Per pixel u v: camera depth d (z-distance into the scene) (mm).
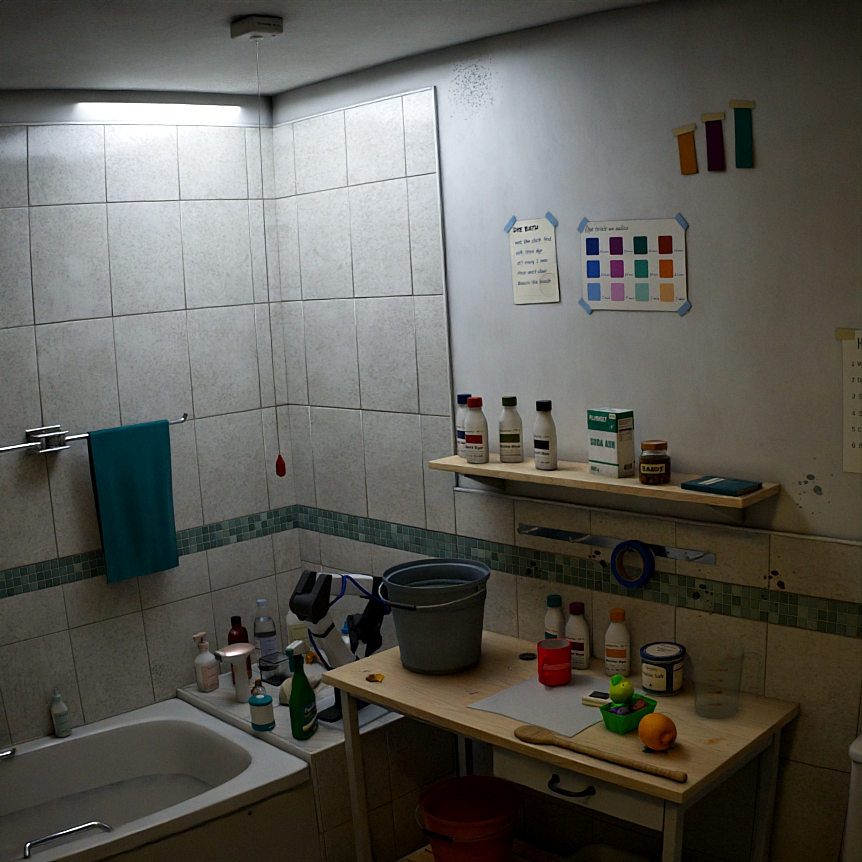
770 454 2227
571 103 2469
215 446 3233
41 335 2792
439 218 2824
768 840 2266
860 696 2114
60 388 2847
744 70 2120
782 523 2226
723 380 2289
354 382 3171
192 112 3090
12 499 2758
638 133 2347
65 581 2887
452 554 2972
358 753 2664
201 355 3176
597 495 2589
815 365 2119
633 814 2007
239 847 2527
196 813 2415
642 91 2319
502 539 2826
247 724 2887
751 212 2173
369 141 2980
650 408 2441
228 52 2580
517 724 2263
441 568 2776
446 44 2685
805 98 2029
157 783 2985
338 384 3226
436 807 2767
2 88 2613
